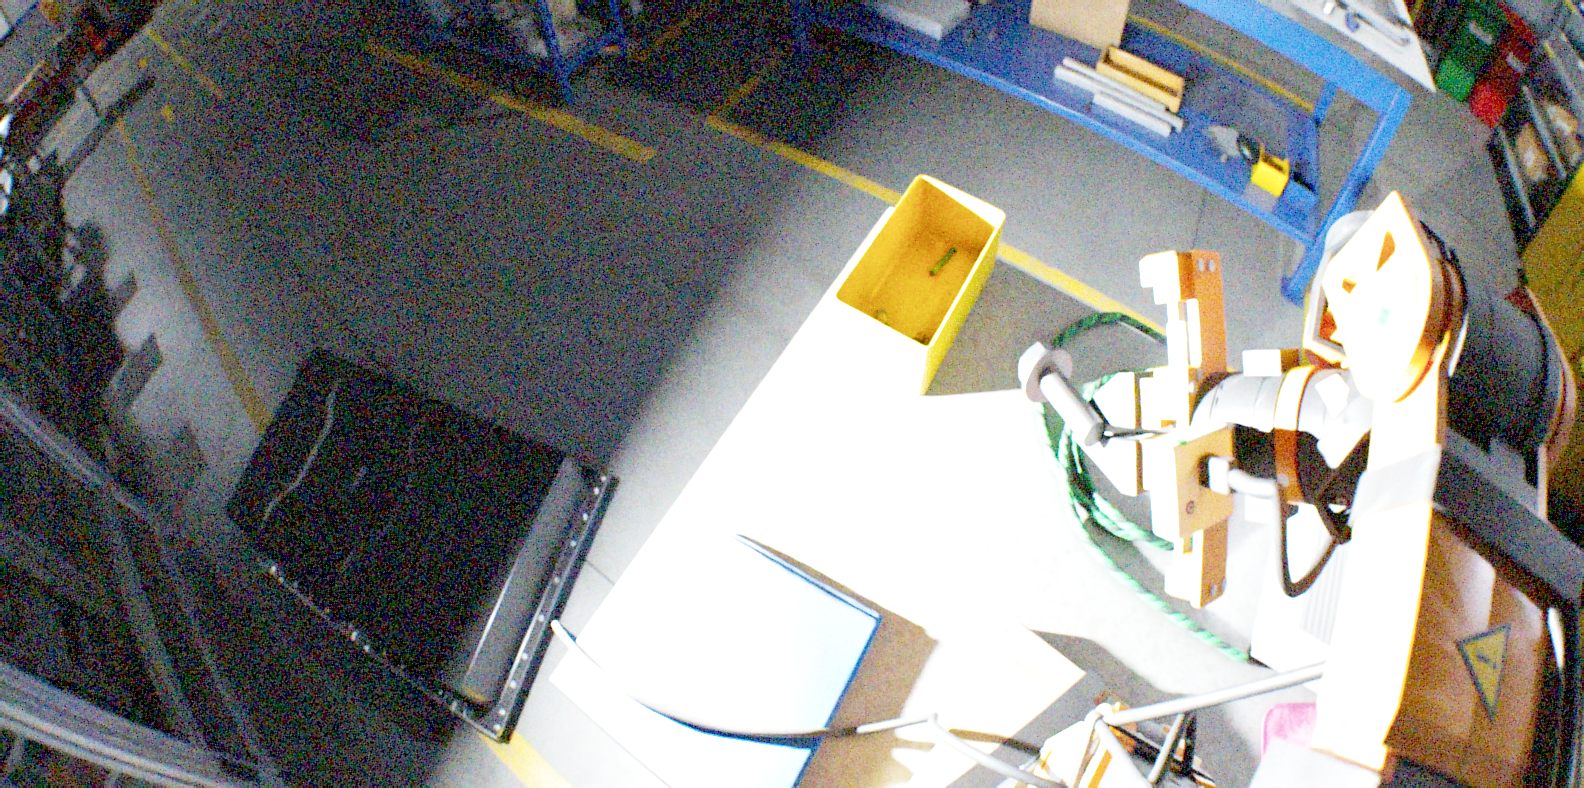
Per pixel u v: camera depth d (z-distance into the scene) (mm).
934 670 517
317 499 1362
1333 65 1251
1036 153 2139
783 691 504
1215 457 223
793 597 544
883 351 628
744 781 469
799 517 594
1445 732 96
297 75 3024
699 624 538
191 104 3204
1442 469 118
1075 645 516
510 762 1264
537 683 1358
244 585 1475
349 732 1283
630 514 1562
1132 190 2036
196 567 1502
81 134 3648
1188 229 1939
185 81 3481
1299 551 472
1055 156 2129
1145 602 527
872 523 587
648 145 2259
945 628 534
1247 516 263
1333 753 123
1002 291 711
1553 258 1503
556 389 1757
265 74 3144
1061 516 576
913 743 488
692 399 1716
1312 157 1813
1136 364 653
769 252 1957
